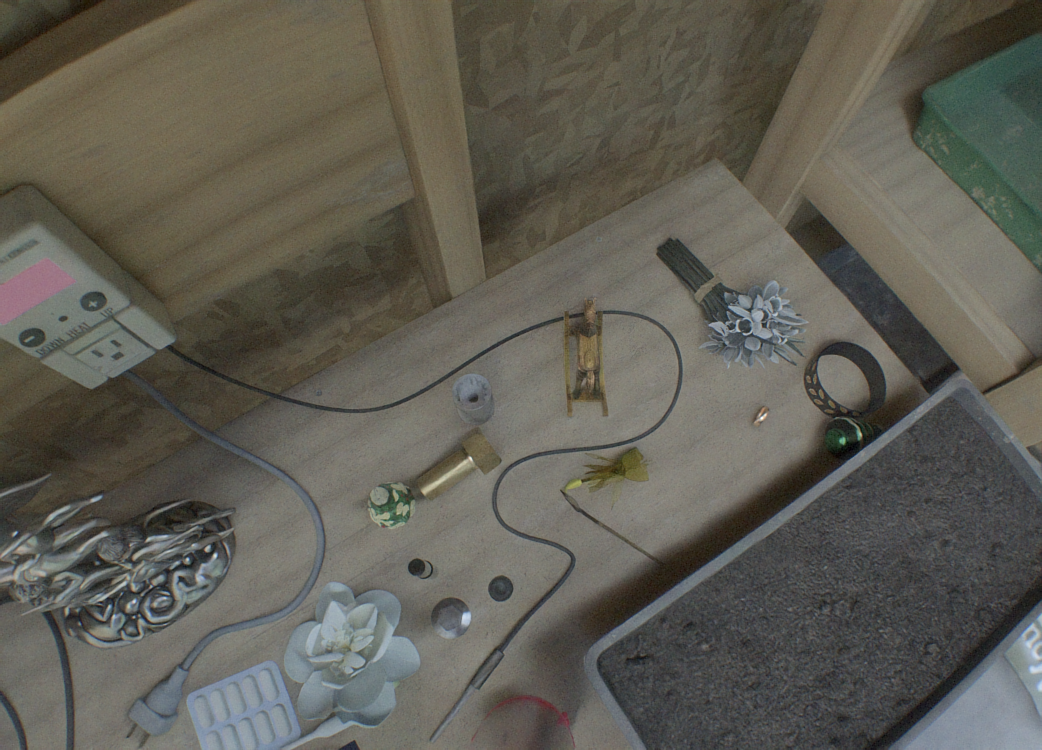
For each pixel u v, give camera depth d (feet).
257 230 1.257
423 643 1.466
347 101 1.114
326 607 1.472
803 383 1.711
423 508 1.584
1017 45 1.903
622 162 2.270
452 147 1.272
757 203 1.935
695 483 1.608
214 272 1.284
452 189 1.389
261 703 1.402
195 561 1.457
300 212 1.286
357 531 1.562
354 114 1.150
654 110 2.092
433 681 1.434
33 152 0.831
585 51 1.654
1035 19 2.265
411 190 1.430
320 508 1.583
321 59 1.007
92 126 0.860
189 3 0.800
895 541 1.431
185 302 1.305
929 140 1.881
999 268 1.782
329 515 1.577
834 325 1.778
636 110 2.033
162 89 0.883
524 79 1.621
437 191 1.365
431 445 1.645
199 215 1.134
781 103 1.912
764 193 2.228
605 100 1.894
